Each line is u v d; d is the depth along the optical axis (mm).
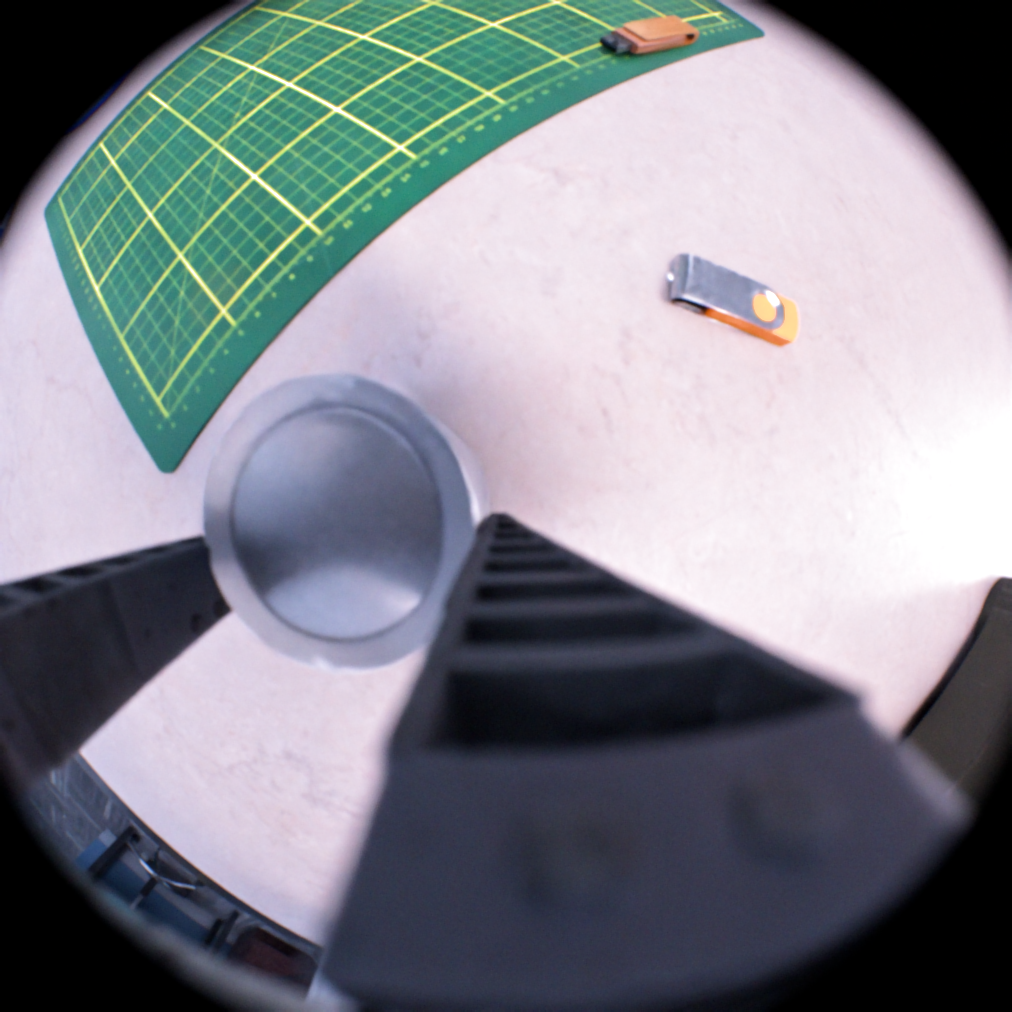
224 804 156
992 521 135
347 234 126
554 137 122
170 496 139
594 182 125
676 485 136
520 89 117
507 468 136
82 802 1186
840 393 131
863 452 133
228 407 135
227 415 135
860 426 132
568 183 125
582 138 122
